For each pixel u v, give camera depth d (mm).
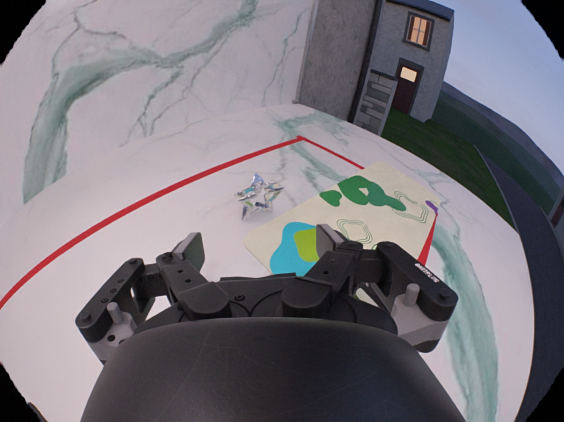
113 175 403
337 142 694
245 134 632
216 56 574
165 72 481
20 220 220
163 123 585
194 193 396
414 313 62
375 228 395
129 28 293
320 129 767
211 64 582
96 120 391
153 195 374
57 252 223
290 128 723
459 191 632
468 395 139
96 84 328
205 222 346
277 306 66
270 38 673
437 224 445
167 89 524
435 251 373
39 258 195
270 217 379
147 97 487
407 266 80
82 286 205
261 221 368
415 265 80
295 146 612
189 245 117
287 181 469
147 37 357
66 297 180
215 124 673
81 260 234
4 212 173
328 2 913
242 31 569
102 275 231
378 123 3212
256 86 793
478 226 482
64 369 100
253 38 622
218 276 278
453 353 207
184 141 556
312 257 325
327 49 1234
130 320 60
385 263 94
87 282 213
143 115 512
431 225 434
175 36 420
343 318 58
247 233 344
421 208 480
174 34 413
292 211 396
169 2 315
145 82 452
